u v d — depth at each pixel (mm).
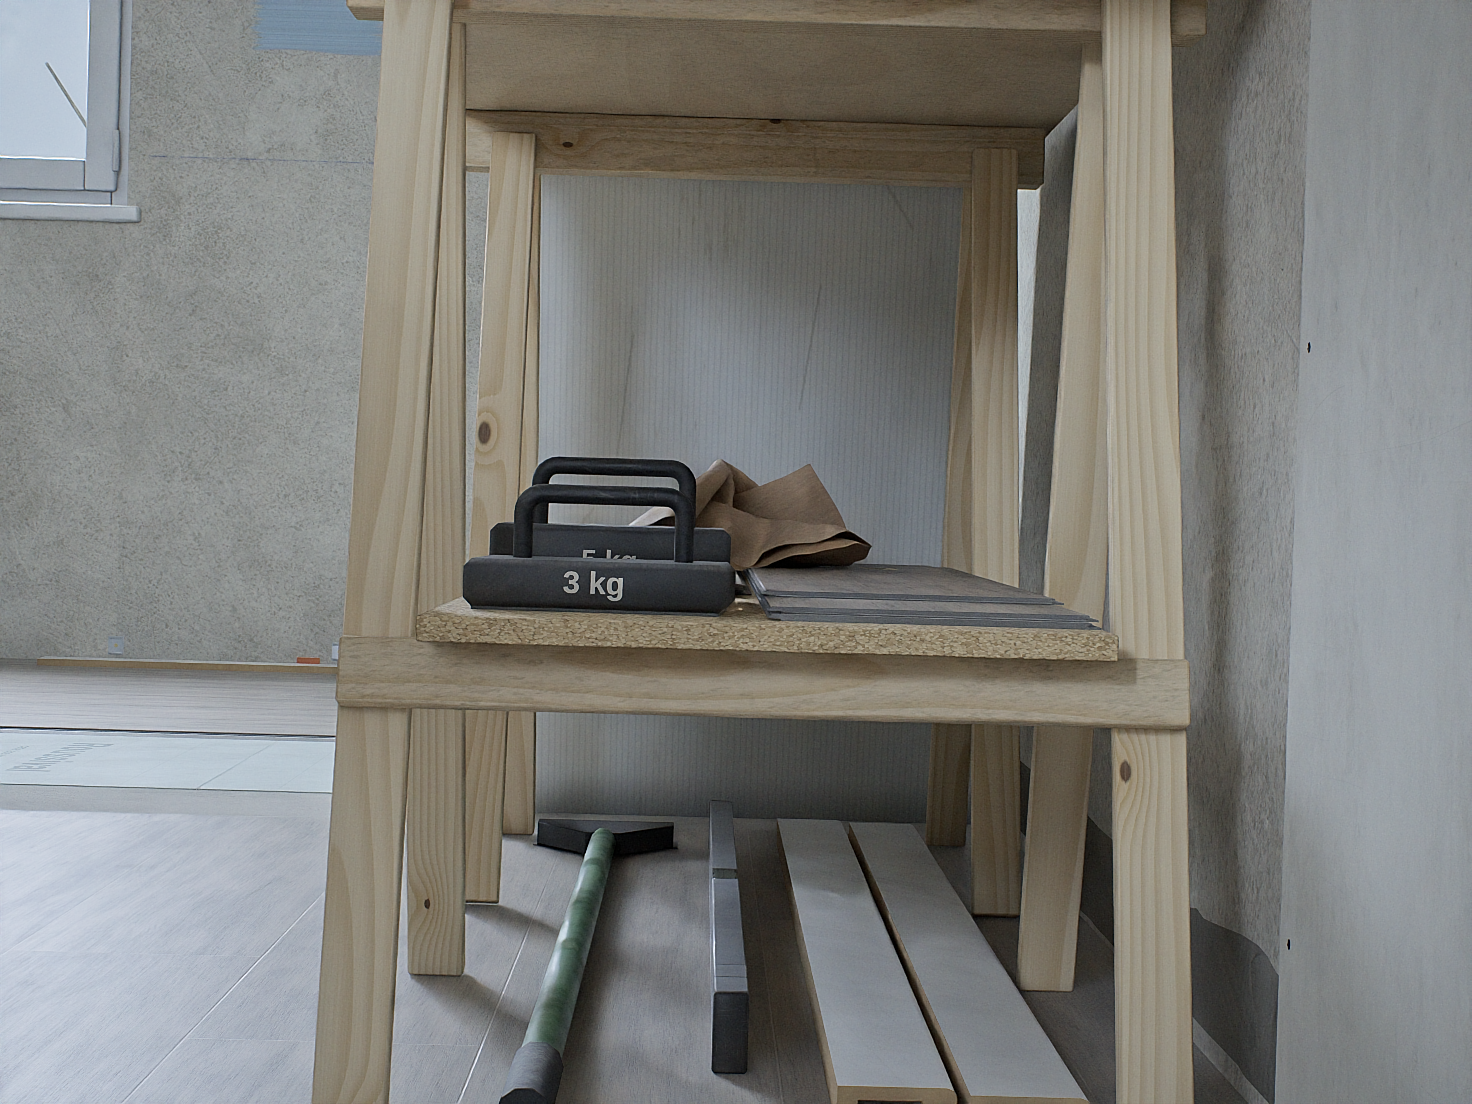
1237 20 1675
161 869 2346
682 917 2166
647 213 2686
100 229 4906
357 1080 1413
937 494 2759
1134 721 1457
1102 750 2143
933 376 2729
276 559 4924
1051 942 1868
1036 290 2665
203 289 4911
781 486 2200
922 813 2843
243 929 2045
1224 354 1685
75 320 4909
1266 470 1549
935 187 2682
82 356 4910
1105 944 2094
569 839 2522
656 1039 1679
